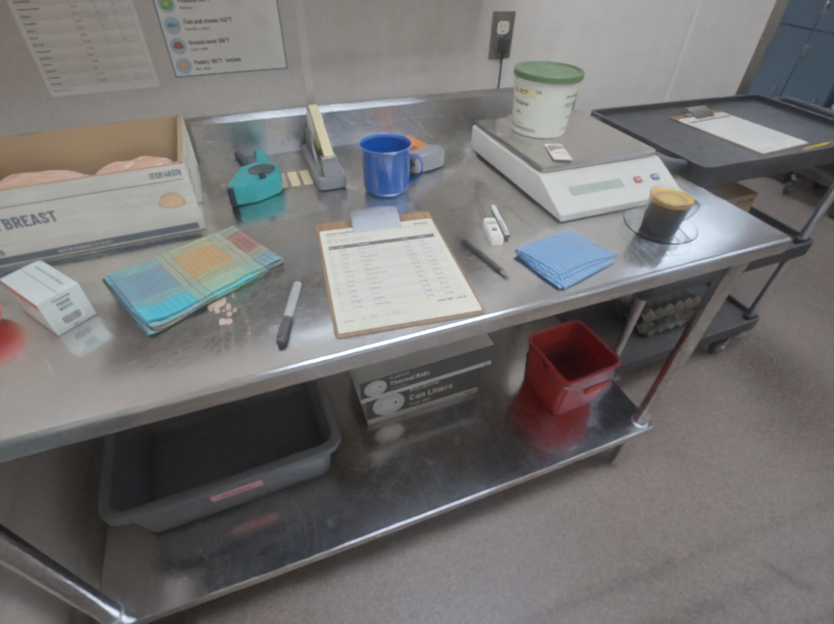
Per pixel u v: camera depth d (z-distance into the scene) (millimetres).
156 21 894
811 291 2210
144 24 890
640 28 1300
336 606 1149
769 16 1437
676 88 1492
